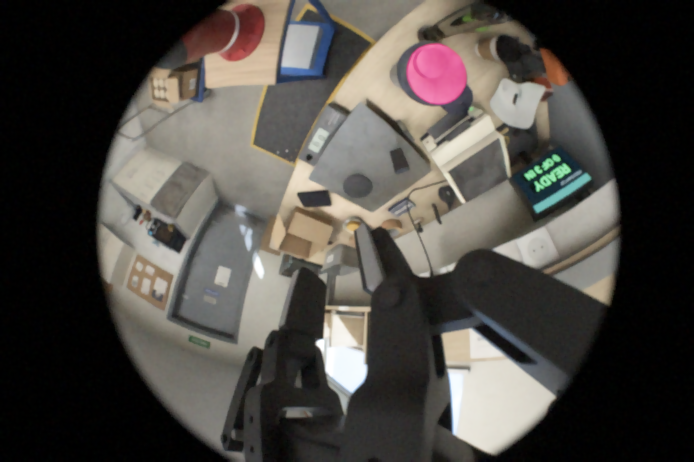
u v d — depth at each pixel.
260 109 0.823
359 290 1.007
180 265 1.031
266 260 1.984
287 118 0.944
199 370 0.496
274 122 0.956
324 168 0.418
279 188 1.684
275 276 1.978
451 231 0.602
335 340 0.637
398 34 0.124
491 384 0.190
